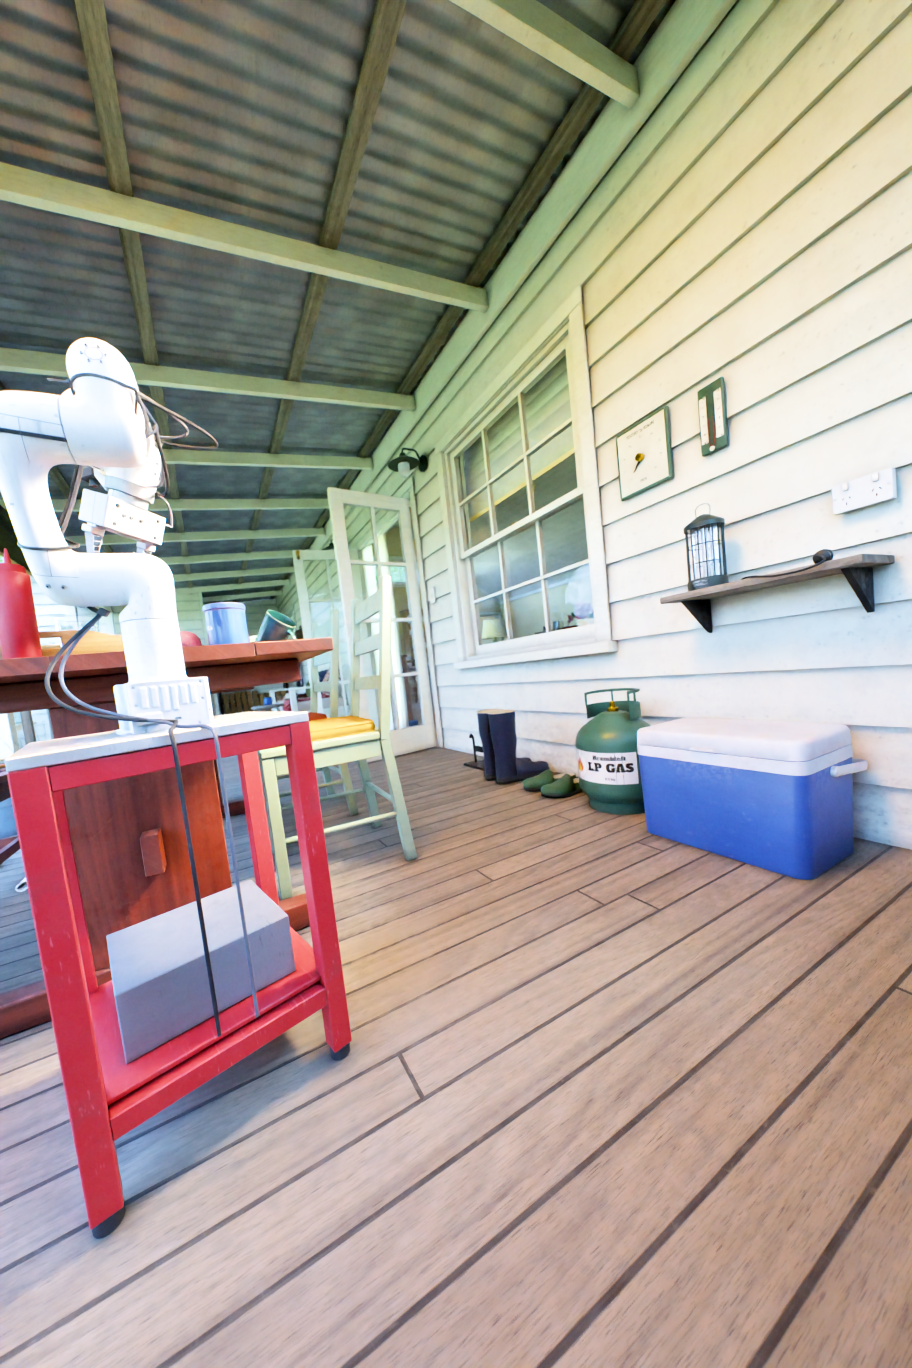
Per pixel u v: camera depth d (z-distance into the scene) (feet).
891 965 2.572
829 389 3.920
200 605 25.074
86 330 6.971
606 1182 1.682
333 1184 1.781
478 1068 2.220
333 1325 1.391
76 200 4.925
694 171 4.646
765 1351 1.244
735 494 4.688
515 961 2.979
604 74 4.624
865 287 3.648
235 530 16.839
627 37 4.583
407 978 2.935
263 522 16.585
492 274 7.336
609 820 5.259
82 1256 1.641
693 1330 1.296
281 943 2.355
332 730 4.486
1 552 10.246
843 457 3.890
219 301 6.911
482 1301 1.405
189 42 4.125
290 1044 2.504
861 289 3.671
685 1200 1.600
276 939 2.339
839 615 4.077
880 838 3.993
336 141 5.137
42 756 1.605
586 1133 1.862
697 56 4.476
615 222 5.470
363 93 4.634
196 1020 2.083
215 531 16.182
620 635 6.179
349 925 3.651
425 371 9.589
